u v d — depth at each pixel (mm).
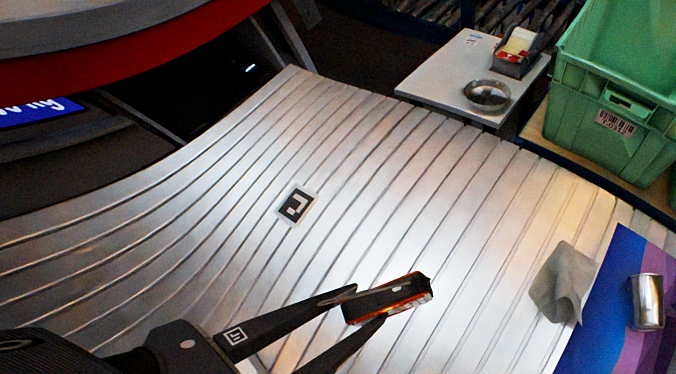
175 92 1000
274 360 549
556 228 665
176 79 1030
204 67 1057
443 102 926
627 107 798
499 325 596
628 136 688
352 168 690
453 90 948
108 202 634
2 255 589
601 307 613
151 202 640
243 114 741
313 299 253
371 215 653
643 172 769
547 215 673
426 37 1433
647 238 674
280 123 735
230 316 566
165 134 839
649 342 595
